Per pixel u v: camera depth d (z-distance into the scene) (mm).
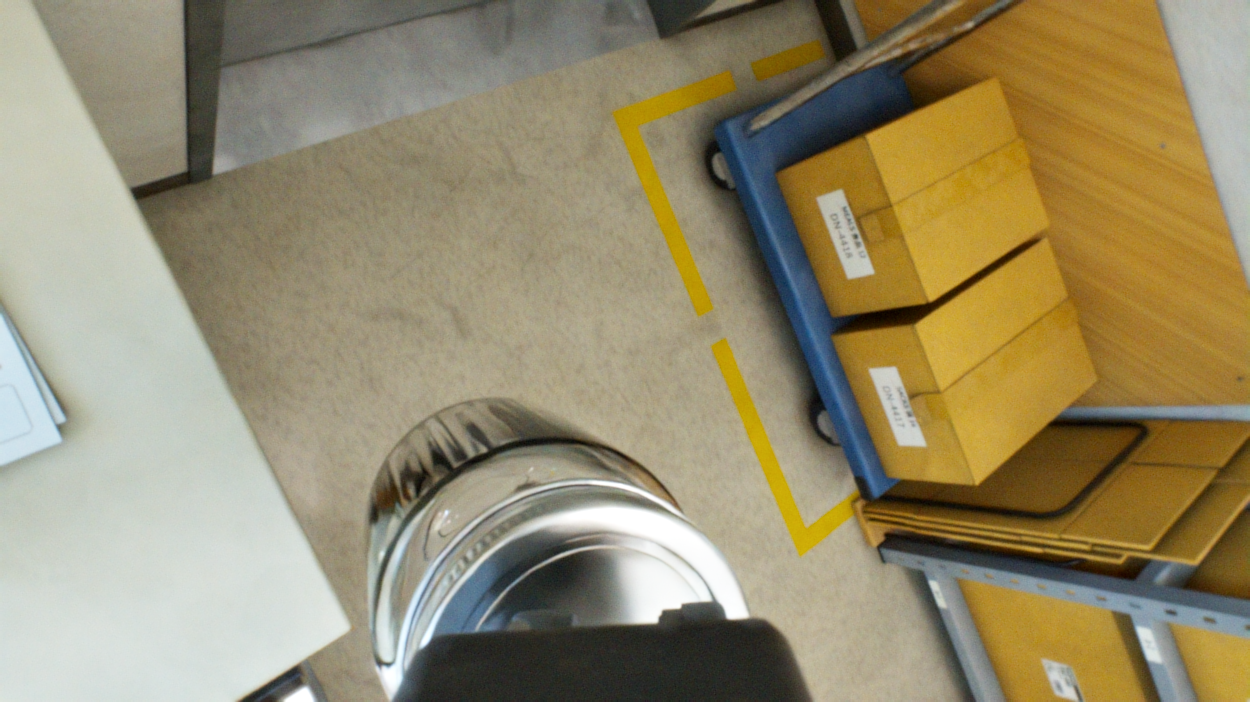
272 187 1138
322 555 1128
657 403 1415
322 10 1063
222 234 1102
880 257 1265
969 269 1276
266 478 330
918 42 1280
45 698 289
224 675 317
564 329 1340
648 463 1396
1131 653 1310
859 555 1613
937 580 1534
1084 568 1361
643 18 1467
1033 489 1392
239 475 326
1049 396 1388
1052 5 1309
